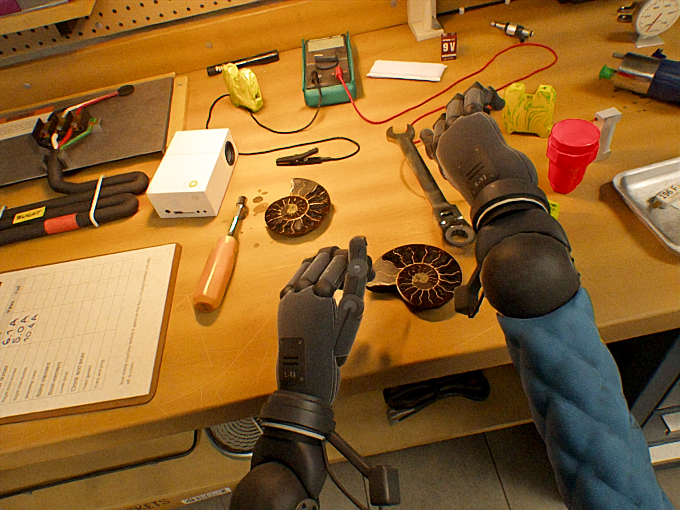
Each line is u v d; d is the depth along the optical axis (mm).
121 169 829
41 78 975
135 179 770
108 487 1166
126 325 610
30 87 984
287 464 420
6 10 834
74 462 1218
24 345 614
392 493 375
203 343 581
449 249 607
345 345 439
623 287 545
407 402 1156
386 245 634
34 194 821
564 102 765
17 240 739
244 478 412
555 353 365
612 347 911
